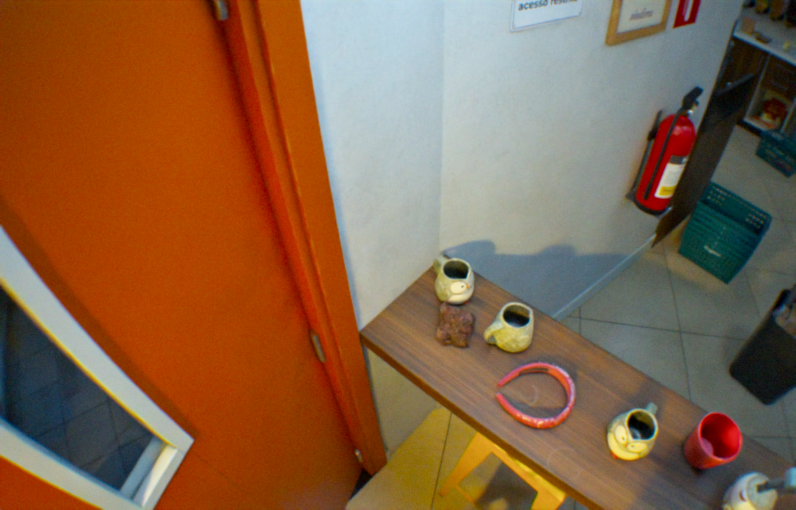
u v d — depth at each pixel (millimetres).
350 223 849
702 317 2228
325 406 1189
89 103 365
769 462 741
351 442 1517
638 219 2153
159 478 555
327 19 581
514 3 834
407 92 794
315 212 737
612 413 880
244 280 706
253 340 768
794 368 1577
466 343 1017
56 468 375
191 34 469
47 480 362
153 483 548
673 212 2483
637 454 768
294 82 577
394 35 696
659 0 1117
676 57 1403
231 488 771
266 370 833
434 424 1916
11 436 319
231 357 708
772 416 1753
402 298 1133
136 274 477
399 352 1021
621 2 1003
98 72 364
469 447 1240
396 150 853
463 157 1038
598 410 888
